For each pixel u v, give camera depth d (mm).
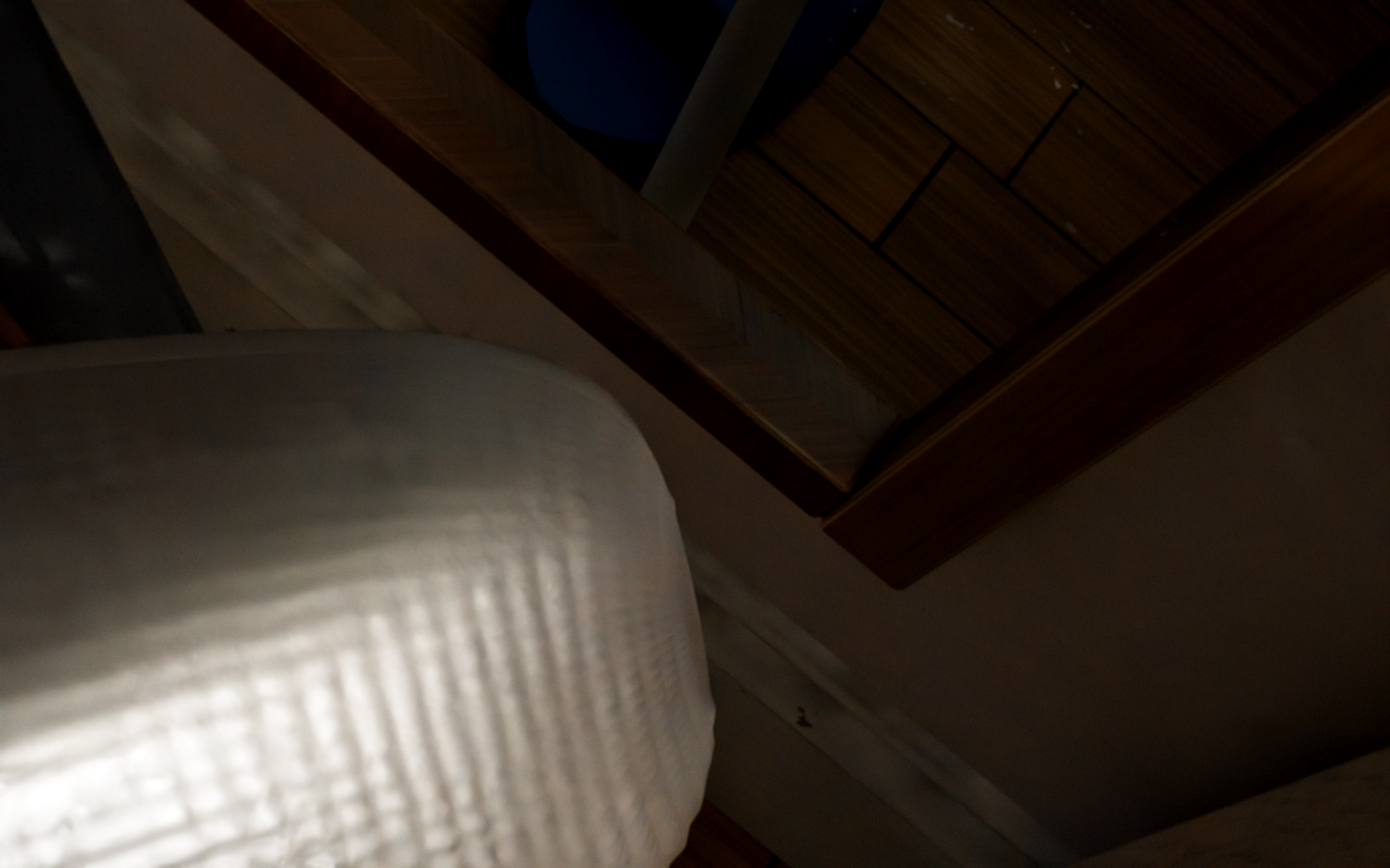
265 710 80
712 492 992
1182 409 781
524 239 864
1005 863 1050
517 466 84
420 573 82
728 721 1092
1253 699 877
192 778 79
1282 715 874
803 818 1122
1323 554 793
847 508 870
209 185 1026
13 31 363
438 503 83
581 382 89
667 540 88
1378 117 596
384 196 970
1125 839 1005
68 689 78
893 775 1048
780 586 1016
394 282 1016
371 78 858
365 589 81
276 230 1023
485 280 972
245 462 82
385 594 81
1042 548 884
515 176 862
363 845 82
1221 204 663
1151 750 943
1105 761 969
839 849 1124
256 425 83
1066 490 850
